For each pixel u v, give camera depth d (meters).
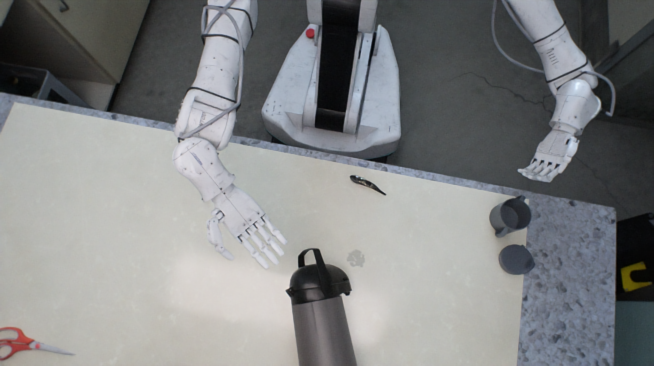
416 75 1.961
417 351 0.924
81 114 1.070
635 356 1.127
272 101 1.496
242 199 0.770
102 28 1.624
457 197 1.022
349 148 1.511
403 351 0.923
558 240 0.998
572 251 0.991
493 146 1.868
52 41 1.491
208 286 0.955
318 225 0.998
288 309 0.944
